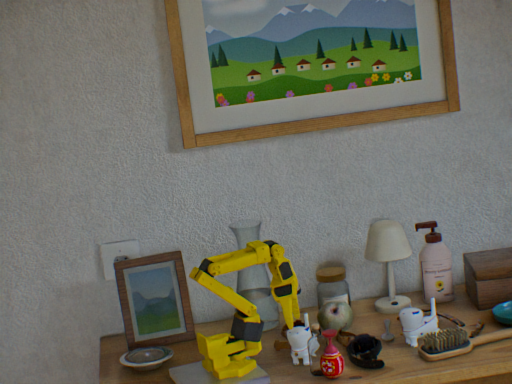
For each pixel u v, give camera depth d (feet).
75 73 9.705
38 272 10.001
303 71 9.798
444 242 10.224
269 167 9.980
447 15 9.768
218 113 9.813
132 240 9.974
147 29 9.682
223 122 9.830
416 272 10.257
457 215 10.187
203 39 9.686
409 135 10.019
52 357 10.153
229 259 8.773
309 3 9.695
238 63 9.745
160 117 9.829
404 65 9.853
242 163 9.956
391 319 9.699
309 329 9.031
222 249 10.084
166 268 9.775
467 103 10.005
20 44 9.625
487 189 10.163
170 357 9.297
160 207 9.974
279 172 9.995
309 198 10.057
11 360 10.130
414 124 10.004
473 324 9.384
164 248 10.044
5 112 9.722
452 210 10.175
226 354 8.888
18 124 9.749
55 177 9.857
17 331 10.085
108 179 9.894
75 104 9.754
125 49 9.699
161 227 10.007
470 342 8.940
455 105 9.919
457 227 10.208
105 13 9.631
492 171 10.136
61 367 10.176
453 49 9.827
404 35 9.805
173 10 9.590
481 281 9.587
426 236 9.827
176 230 10.022
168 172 9.922
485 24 9.887
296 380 8.806
